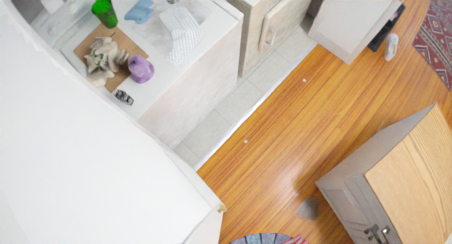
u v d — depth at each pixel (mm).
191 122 1861
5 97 150
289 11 1601
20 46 252
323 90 2123
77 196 171
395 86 2141
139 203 289
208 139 2045
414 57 2202
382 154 1313
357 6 1582
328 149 2038
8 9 209
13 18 231
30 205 110
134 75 1128
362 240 1704
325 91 2122
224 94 2008
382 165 1233
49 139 200
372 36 1698
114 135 450
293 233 1922
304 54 2175
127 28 1209
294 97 2110
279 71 2147
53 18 1098
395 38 2153
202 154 2024
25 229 98
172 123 1569
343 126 2072
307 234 1921
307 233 1922
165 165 747
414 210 1189
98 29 1204
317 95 2115
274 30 1529
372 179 1220
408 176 1222
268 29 1552
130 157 420
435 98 2131
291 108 2093
